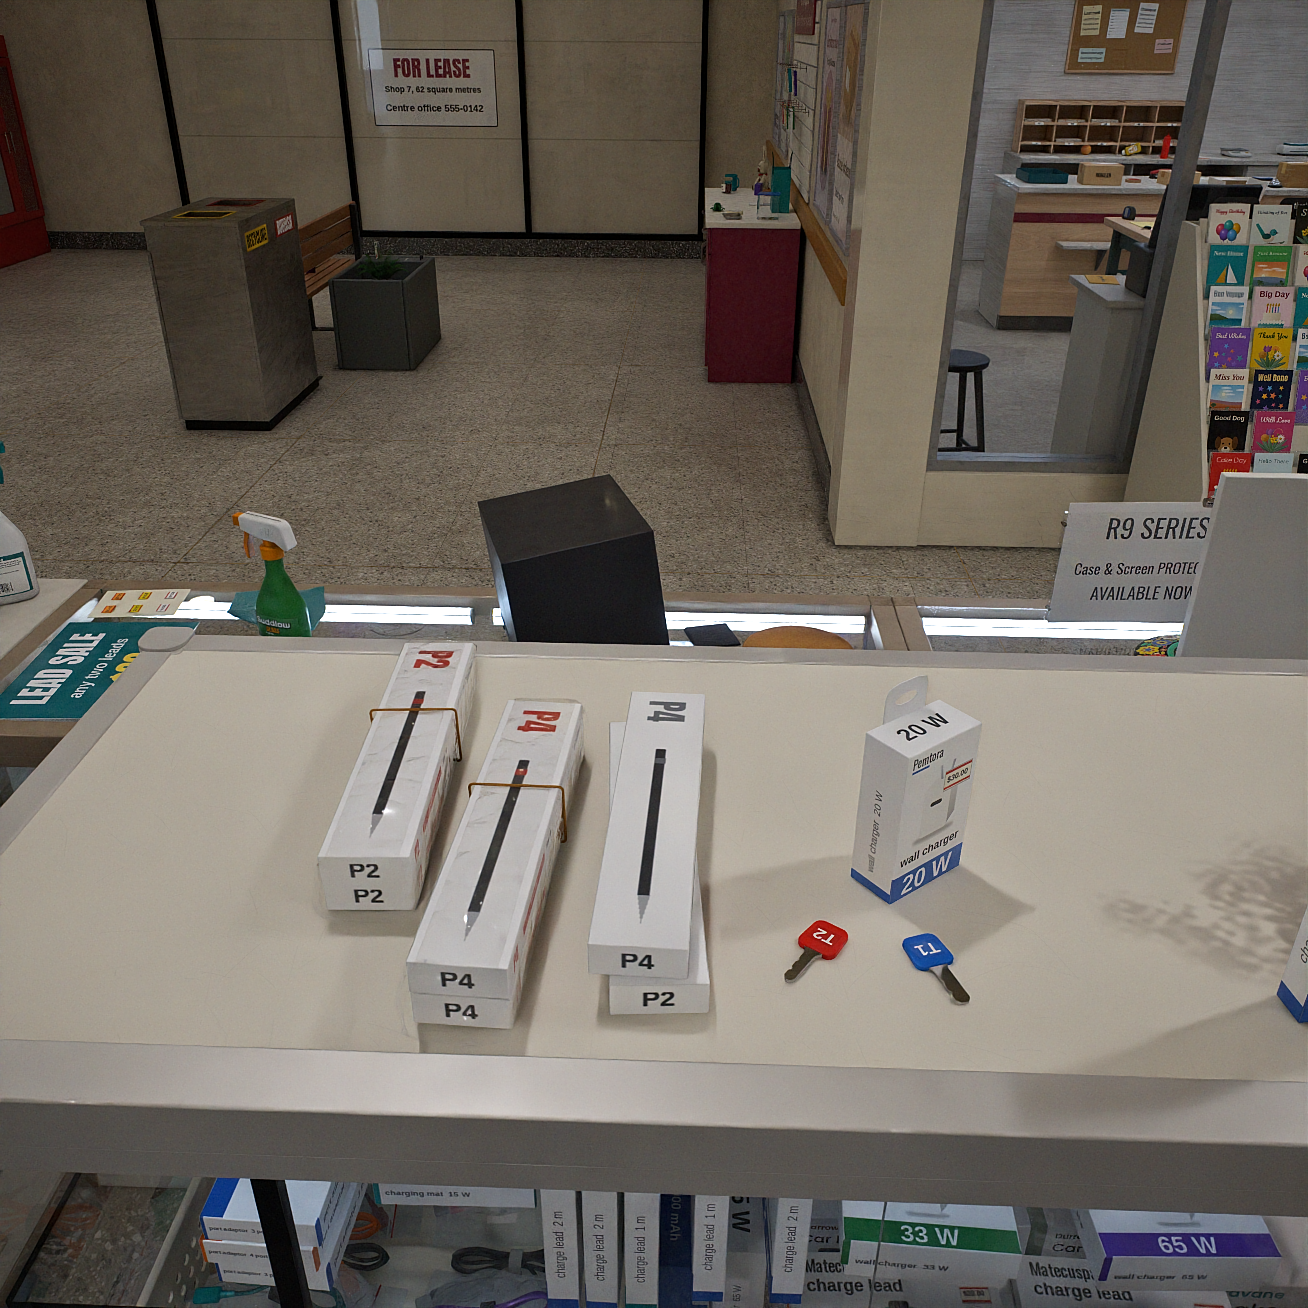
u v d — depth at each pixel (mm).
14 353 7152
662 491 5094
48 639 1829
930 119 3839
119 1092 552
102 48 9706
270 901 676
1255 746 829
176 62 9680
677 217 10117
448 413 6099
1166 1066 572
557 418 6033
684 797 699
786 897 682
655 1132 542
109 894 681
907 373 4241
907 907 675
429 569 4348
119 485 5119
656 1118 541
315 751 816
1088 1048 582
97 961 632
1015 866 709
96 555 4444
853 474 4432
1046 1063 574
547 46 9522
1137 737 839
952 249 4031
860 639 3871
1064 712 869
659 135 9810
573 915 667
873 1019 598
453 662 842
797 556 4476
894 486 4449
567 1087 556
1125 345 4400
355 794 697
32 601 1942
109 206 10306
